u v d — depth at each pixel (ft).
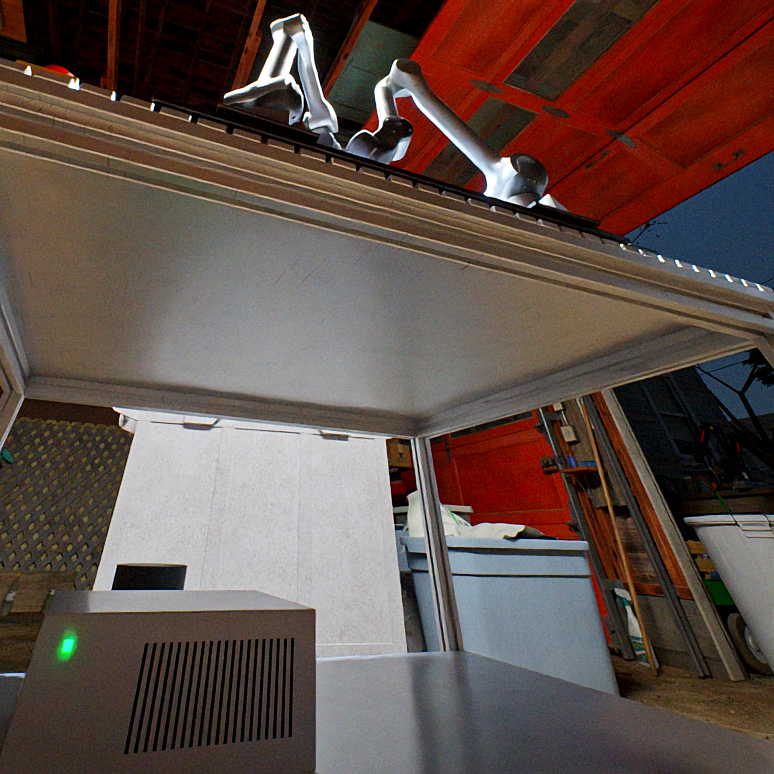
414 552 5.655
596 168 9.133
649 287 1.886
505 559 5.218
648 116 8.165
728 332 2.117
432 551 3.745
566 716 2.074
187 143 1.389
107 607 1.681
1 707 1.980
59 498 11.510
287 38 2.622
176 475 5.005
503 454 10.606
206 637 1.627
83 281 2.173
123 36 14.572
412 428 4.421
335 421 4.169
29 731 1.345
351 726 1.890
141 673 1.508
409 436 4.324
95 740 1.381
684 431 24.569
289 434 5.614
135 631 1.569
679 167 8.137
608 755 1.692
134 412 5.328
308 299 2.276
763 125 7.154
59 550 10.763
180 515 4.765
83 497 11.715
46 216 1.736
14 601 9.717
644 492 7.686
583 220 2.035
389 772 1.519
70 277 2.142
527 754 1.681
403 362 3.031
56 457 12.198
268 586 4.547
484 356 2.899
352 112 9.953
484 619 4.795
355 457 5.626
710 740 1.853
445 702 2.213
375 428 4.241
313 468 5.414
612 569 7.830
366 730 1.854
